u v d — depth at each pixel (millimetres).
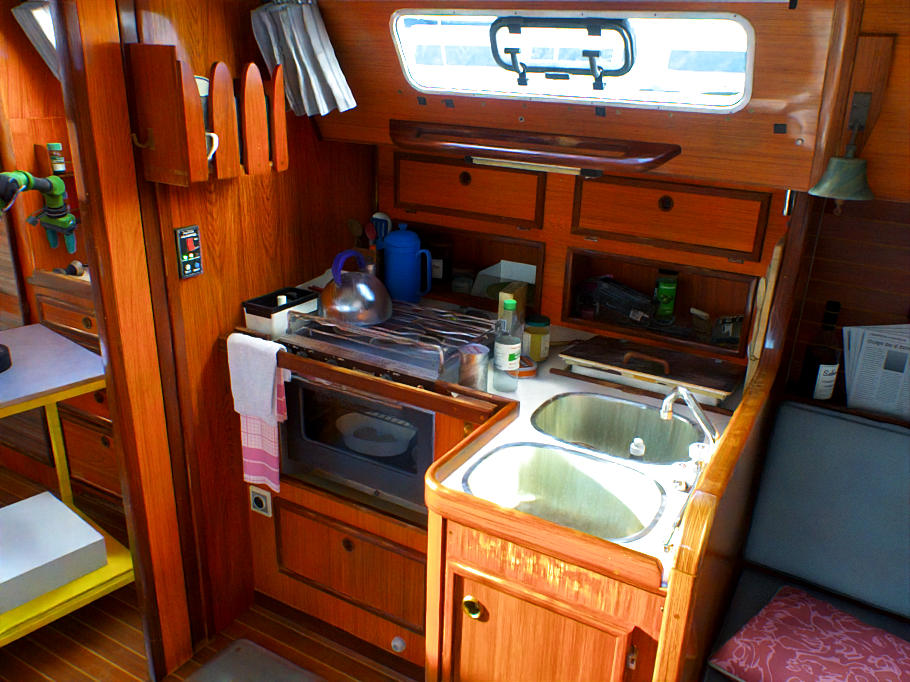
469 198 2303
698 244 2007
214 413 2046
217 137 1663
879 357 1989
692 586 1116
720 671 1581
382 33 1809
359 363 1891
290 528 2163
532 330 1999
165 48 1548
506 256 2609
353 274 2046
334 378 1827
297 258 2216
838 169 1444
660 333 2157
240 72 1883
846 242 2096
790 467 1908
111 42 1554
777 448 1926
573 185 2142
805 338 2195
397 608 2043
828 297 2144
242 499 2220
